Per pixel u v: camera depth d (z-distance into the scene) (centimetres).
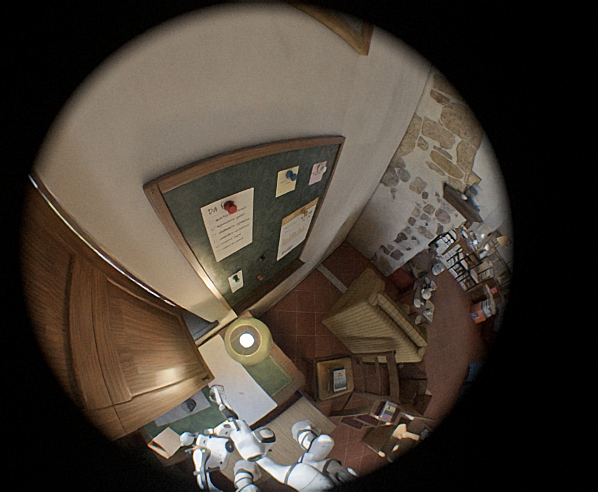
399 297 186.6
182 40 6.2
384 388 114.0
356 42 12.1
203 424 56.2
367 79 25.2
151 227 22.4
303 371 138.4
